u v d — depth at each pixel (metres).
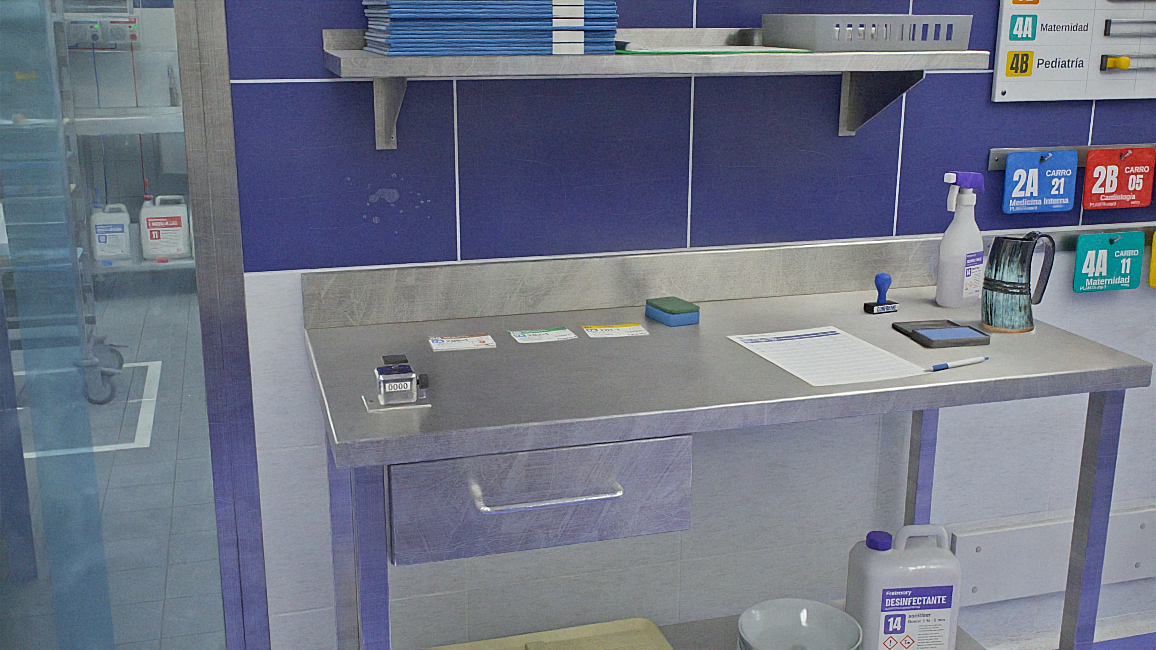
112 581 3.095
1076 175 2.508
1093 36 2.412
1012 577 2.706
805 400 1.741
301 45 2.001
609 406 1.695
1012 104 2.421
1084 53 2.416
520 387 1.779
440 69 1.778
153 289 6.290
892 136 2.361
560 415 1.657
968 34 2.044
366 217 2.104
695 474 2.426
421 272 2.127
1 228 3.037
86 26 6.170
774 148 2.295
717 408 1.703
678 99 2.215
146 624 2.881
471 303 2.168
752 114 2.264
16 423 2.982
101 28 6.263
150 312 5.817
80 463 3.894
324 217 2.083
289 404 2.149
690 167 2.255
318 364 1.891
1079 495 2.008
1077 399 2.657
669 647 2.188
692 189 2.268
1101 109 2.484
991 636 2.758
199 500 3.605
